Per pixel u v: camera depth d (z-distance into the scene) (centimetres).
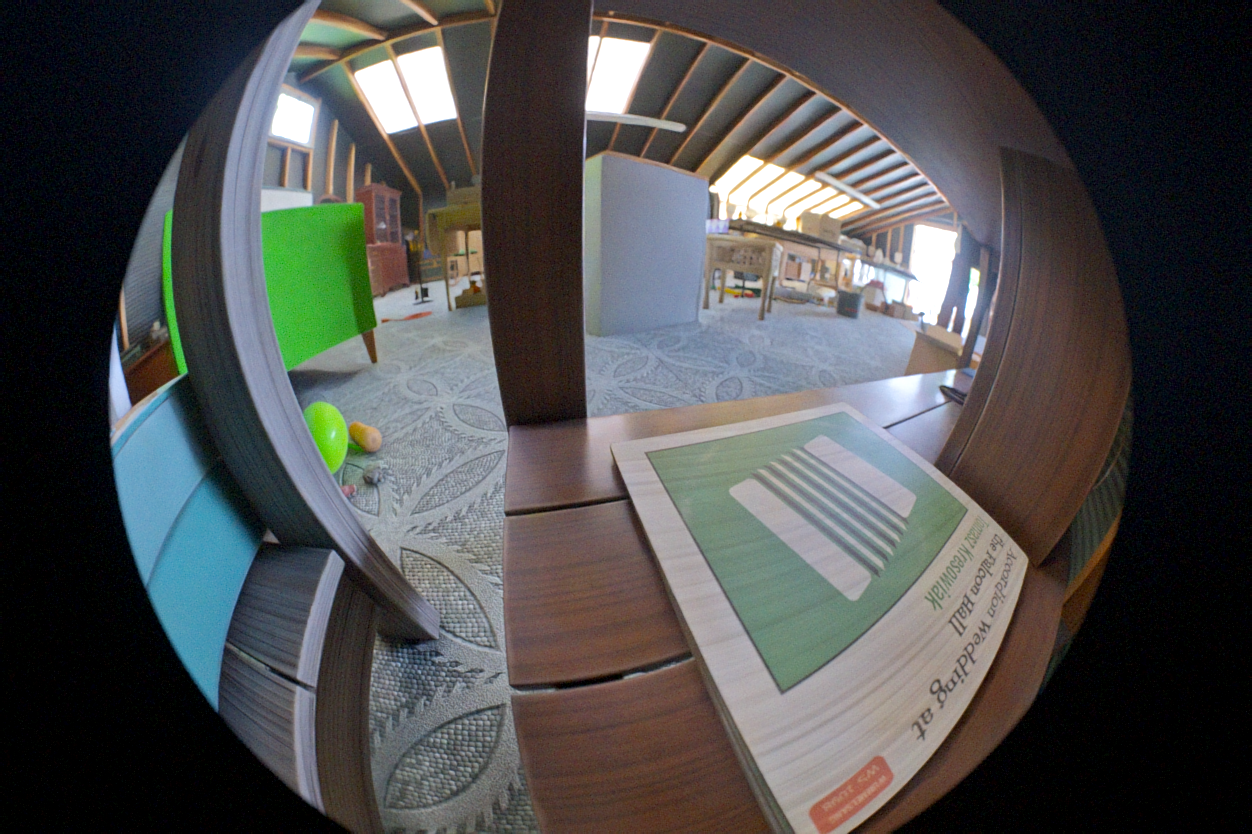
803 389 86.5
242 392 8.0
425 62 147.3
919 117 15.0
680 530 17.4
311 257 59.1
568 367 29.1
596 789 5.2
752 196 574.8
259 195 5.7
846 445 24.9
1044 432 8.3
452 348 115.3
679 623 13.2
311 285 62.4
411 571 31.5
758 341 131.7
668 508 19.1
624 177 99.5
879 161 320.4
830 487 20.0
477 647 24.5
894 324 262.0
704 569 14.9
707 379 90.5
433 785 7.6
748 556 15.4
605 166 93.2
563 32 12.7
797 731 6.1
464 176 428.6
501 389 28.3
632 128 367.6
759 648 10.4
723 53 191.9
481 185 19.2
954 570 10.5
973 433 17.4
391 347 121.0
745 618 12.0
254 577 8.4
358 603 16.0
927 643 7.2
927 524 14.8
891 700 5.5
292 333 58.7
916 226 495.4
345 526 15.8
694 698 9.4
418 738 12.4
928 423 30.9
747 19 11.9
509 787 10.3
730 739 7.1
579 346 28.4
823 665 8.8
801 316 206.5
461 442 59.0
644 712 8.9
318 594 10.6
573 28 12.6
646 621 13.4
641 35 173.4
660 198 112.9
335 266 70.7
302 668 5.7
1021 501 10.2
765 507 18.8
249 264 6.9
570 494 21.9
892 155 286.5
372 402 72.9
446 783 8.5
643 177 103.8
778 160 426.4
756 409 34.0
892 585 11.6
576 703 9.2
